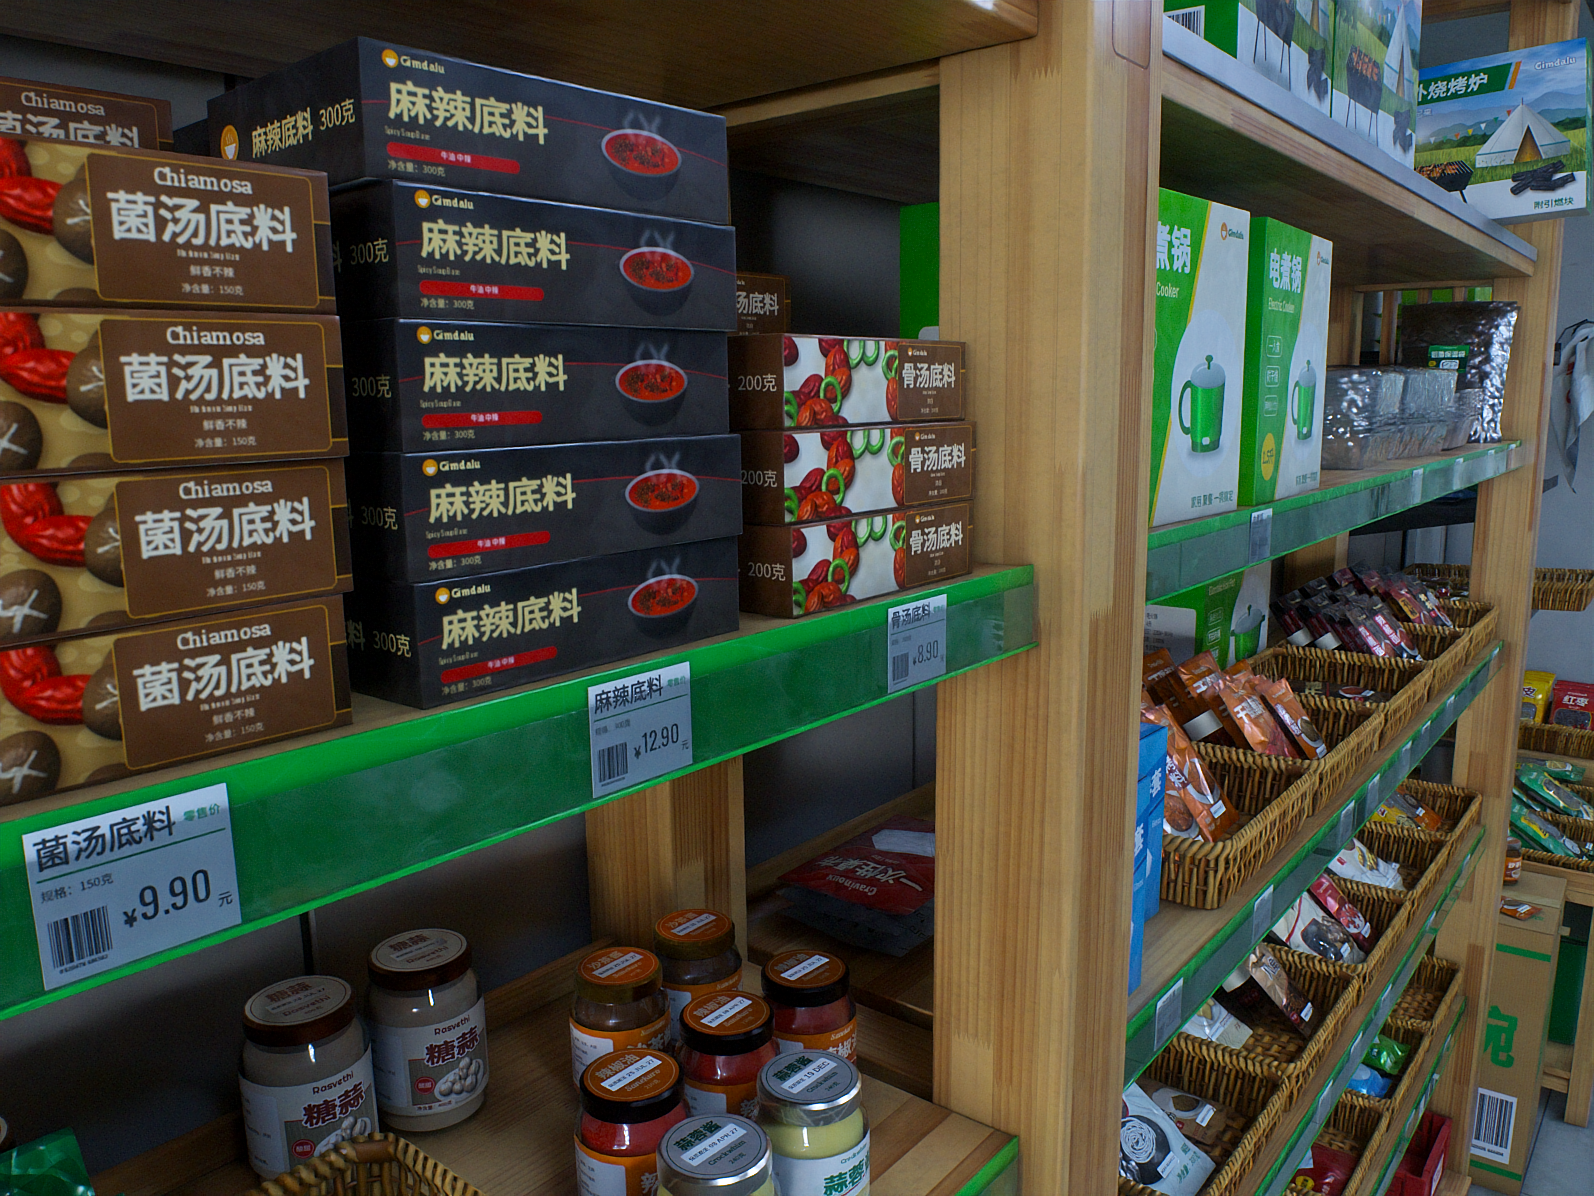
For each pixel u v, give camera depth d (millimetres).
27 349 314
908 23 660
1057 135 690
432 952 829
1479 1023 2486
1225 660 1858
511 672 453
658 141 485
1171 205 903
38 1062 739
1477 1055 2510
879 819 1371
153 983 793
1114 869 812
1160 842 1144
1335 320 2474
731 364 581
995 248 726
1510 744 2375
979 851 799
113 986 772
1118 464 749
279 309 371
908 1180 770
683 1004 887
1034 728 759
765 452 576
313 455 381
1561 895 2718
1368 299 3001
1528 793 3239
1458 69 1816
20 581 320
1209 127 933
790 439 571
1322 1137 2029
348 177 399
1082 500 716
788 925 1147
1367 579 2260
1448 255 1863
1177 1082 1548
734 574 550
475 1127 832
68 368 322
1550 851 2907
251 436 364
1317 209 1372
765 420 574
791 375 567
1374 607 2095
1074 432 711
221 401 356
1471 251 1805
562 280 454
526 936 1047
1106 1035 833
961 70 723
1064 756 748
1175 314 927
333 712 400
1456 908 2484
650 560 506
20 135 309
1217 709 1488
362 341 413
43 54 685
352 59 388
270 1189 658
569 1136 821
